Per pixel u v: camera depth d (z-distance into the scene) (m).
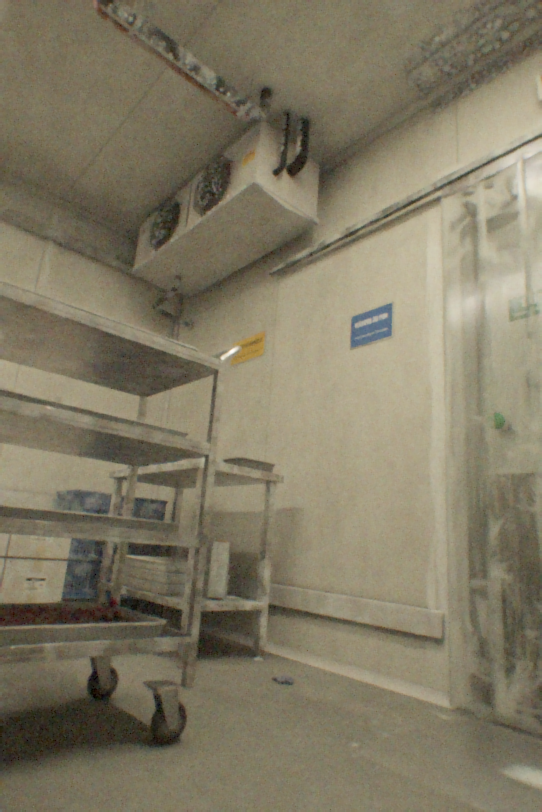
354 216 2.872
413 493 2.188
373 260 2.682
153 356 1.478
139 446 1.438
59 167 3.365
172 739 1.308
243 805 1.029
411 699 1.908
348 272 2.805
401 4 2.205
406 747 1.407
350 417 2.555
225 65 2.553
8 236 3.430
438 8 2.209
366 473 2.401
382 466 2.341
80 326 1.305
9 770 1.096
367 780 1.190
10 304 1.210
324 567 2.464
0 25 2.442
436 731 1.559
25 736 1.282
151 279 3.718
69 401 3.532
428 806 1.088
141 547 3.223
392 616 2.106
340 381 2.664
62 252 3.653
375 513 2.312
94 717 1.453
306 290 3.045
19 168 3.405
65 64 2.619
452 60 2.426
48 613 1.383
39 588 2.446
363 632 2.219
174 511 3.158
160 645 1.293
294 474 2.767
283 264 3.155
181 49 2.301
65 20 2.393
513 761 1.369
